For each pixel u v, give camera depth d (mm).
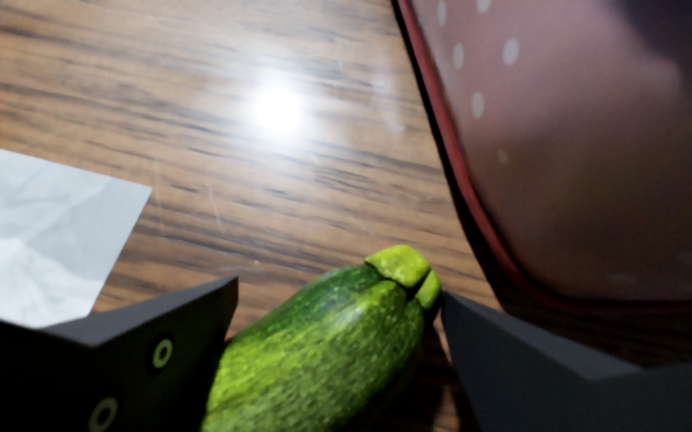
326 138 159
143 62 175
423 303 98
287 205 147
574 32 74
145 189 148
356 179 152
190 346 81
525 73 89
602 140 74
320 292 95
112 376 58
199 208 146
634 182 70
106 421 57
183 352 79
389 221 144
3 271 134
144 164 153
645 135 65
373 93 169
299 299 97
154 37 181
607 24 67
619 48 66
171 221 143
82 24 184
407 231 143
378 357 87
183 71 173
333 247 140
